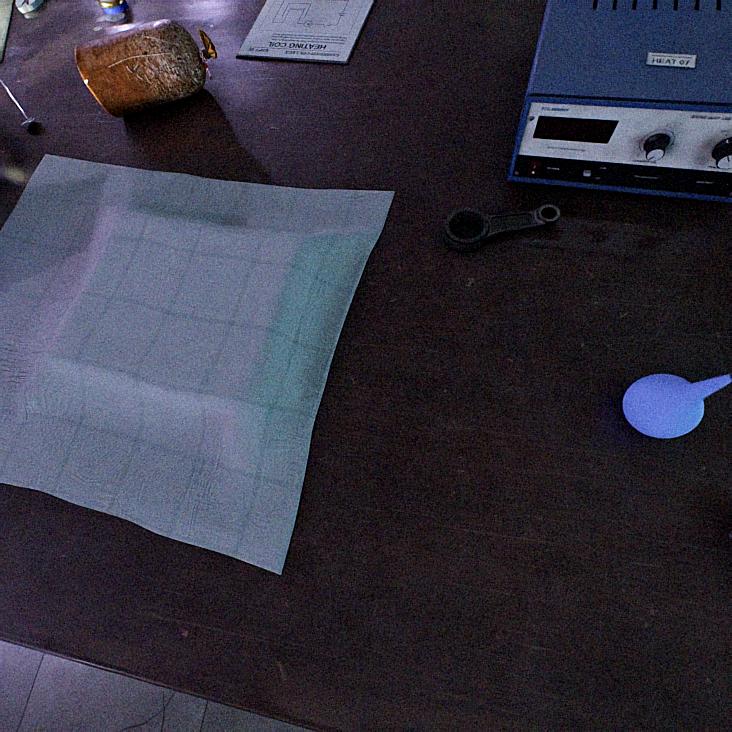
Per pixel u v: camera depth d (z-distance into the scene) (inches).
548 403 16.76
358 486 16.88
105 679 48.39
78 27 31.40
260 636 15.63
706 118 15.08
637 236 18.54
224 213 22.80
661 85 15.20
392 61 24.75
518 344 17.77
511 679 13.97
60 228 24.51
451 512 15.99
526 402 16.91
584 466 15.78
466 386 17.53
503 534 15.46
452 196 20.84
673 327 16.97
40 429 20.14
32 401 20.20
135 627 16.45
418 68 24.21
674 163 17.08
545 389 16.96
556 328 17.74
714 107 14.57
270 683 15.06
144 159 25.38
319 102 24.59
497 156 21.22
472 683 14.11
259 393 17.12
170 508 17.78
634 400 14.68
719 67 15.06
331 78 25.10
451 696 14.08
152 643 16.15
